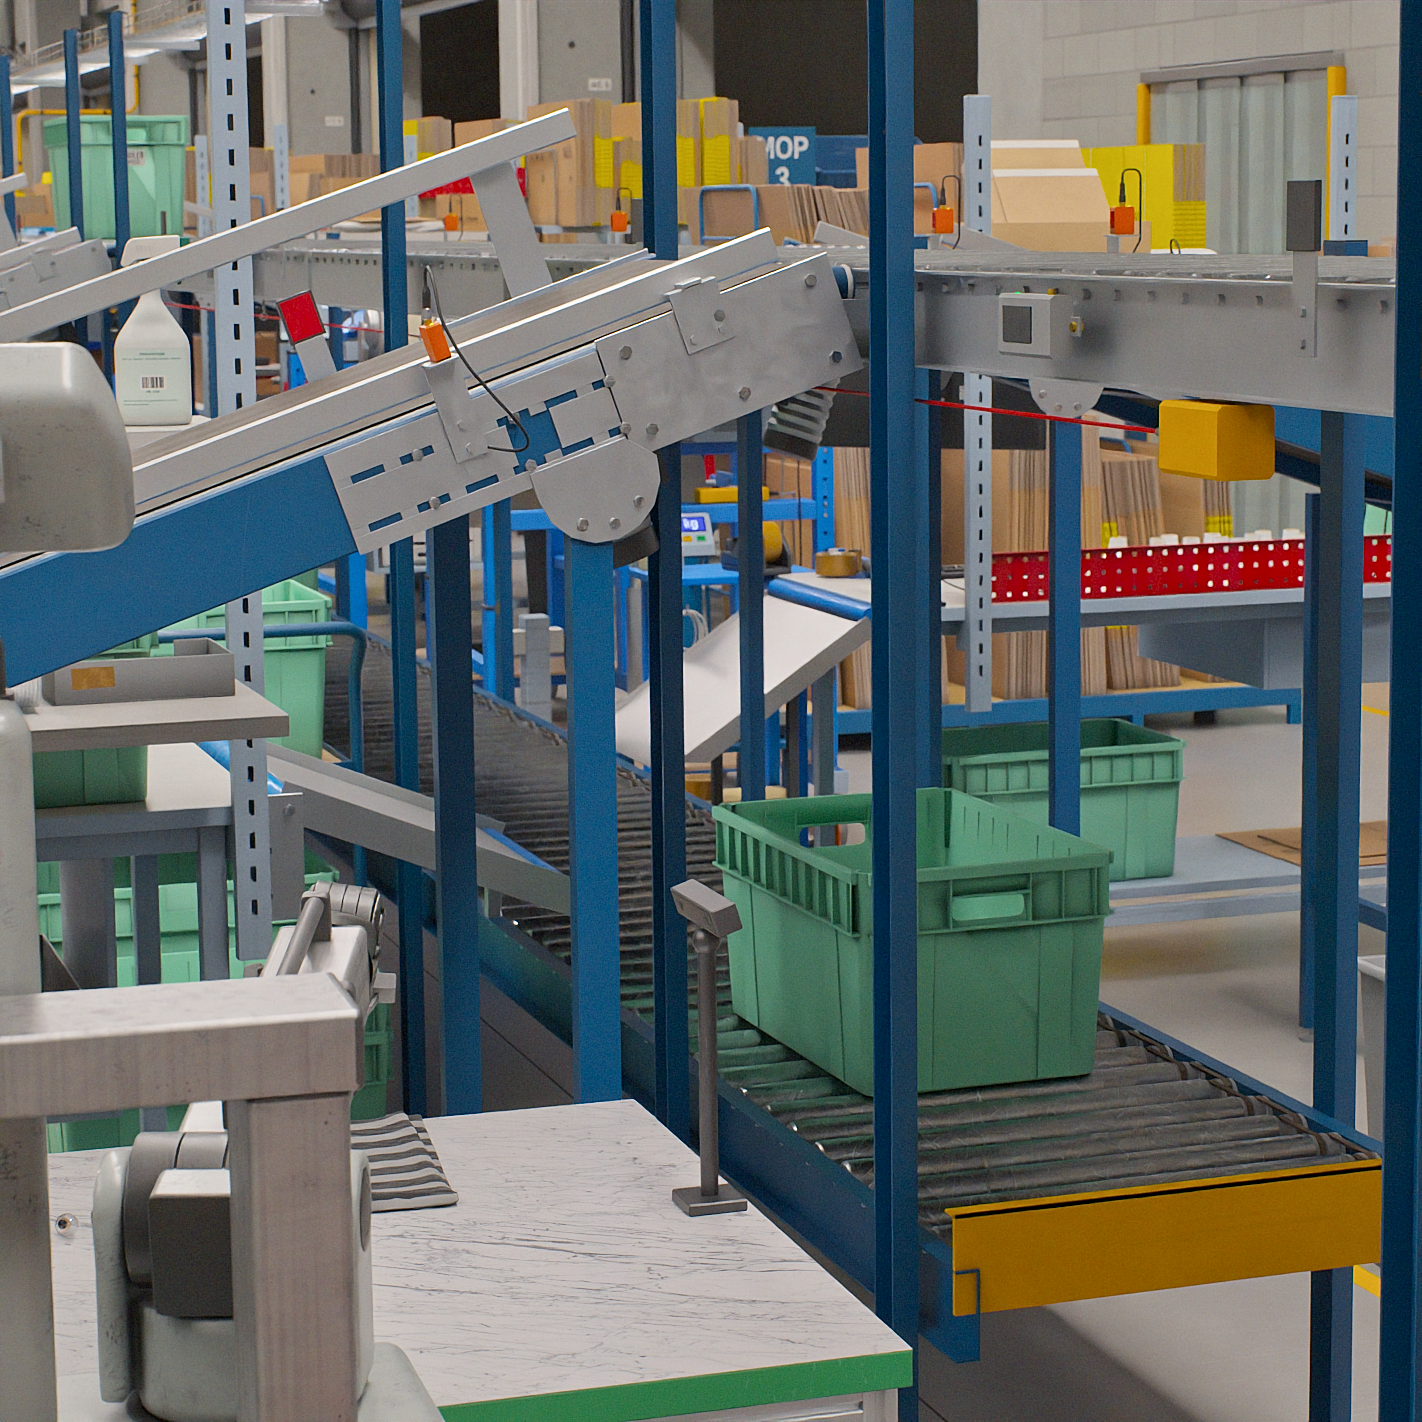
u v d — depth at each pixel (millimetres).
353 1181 2169
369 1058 5926
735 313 3854
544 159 13427
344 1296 1945
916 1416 3977
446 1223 3214
